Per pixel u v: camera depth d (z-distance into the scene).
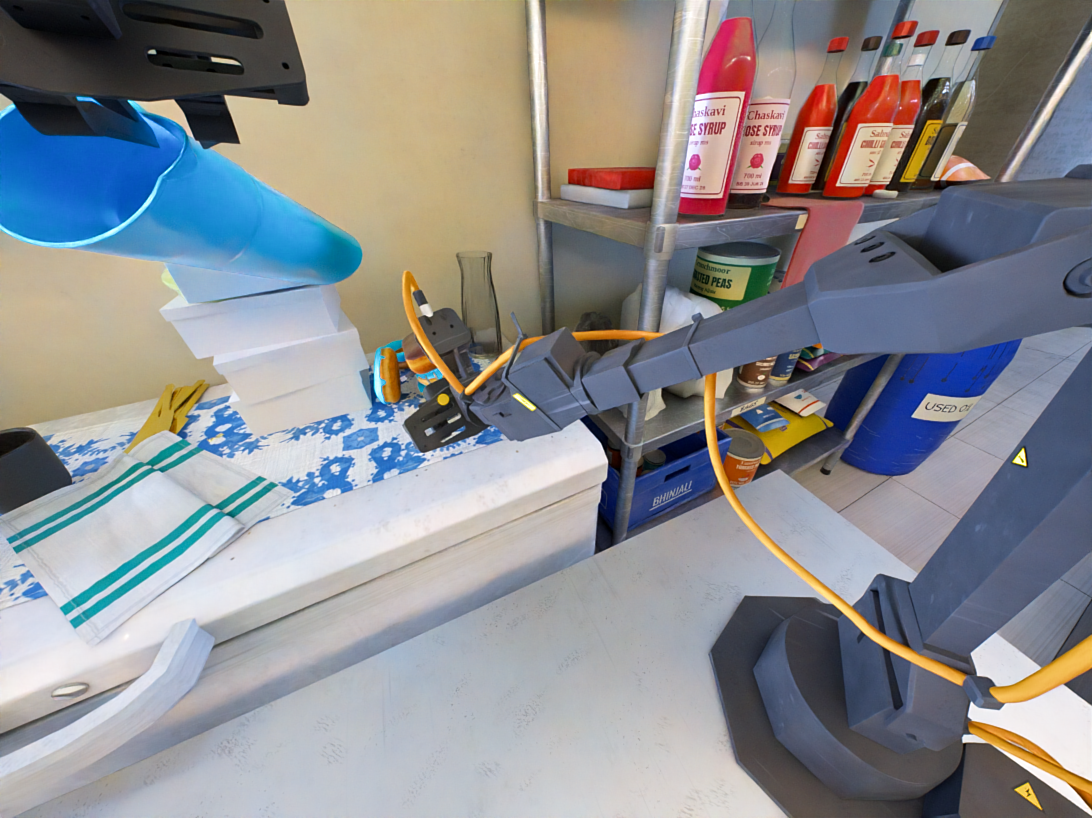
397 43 0.592
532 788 0.295
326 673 0.472
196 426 0.560
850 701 0.270
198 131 0.175
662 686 0.351
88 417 0.588
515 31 0.654
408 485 0.454
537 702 0.343
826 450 1.378
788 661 0.299
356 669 0.367
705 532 0.495
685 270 1.162
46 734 0.321
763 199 0.649
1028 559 0.163
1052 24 1.592
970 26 1.176
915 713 0.212
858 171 0.686
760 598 0.411
